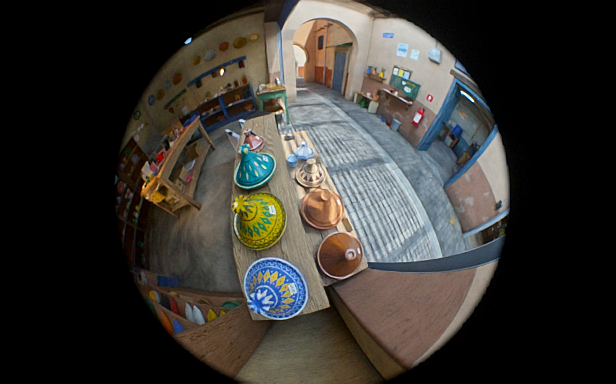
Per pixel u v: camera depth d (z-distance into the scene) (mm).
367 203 1305
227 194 1318
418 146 1924
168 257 726
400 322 99
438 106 941
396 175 1551
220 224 1120
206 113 1841
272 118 855
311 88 4096
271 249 387
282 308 216
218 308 315
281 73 1831
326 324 466
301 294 267
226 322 225
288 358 176
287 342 314
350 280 544
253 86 2001
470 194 806
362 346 159
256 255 374
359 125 2234
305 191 830
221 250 977
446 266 176
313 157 996
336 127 2096
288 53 1460
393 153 1817
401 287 230
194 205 1088
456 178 1128
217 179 1439
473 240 805
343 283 539
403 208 1276
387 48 940
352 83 2587
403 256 981
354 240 601
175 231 965
